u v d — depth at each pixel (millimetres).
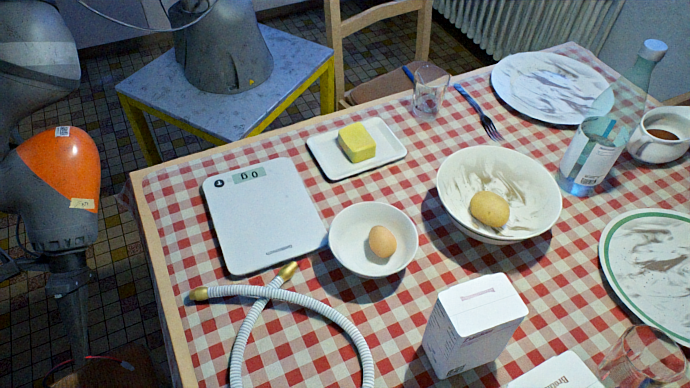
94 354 1419
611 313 719
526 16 1893
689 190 884
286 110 2168
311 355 668
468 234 751
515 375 655
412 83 1559
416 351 675
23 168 735
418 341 684
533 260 778
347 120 995
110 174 1891
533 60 1122
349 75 2351
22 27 688
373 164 892
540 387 491
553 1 1753
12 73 692
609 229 794
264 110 1181
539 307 723
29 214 752
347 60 2435
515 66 1107
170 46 2488
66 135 763
